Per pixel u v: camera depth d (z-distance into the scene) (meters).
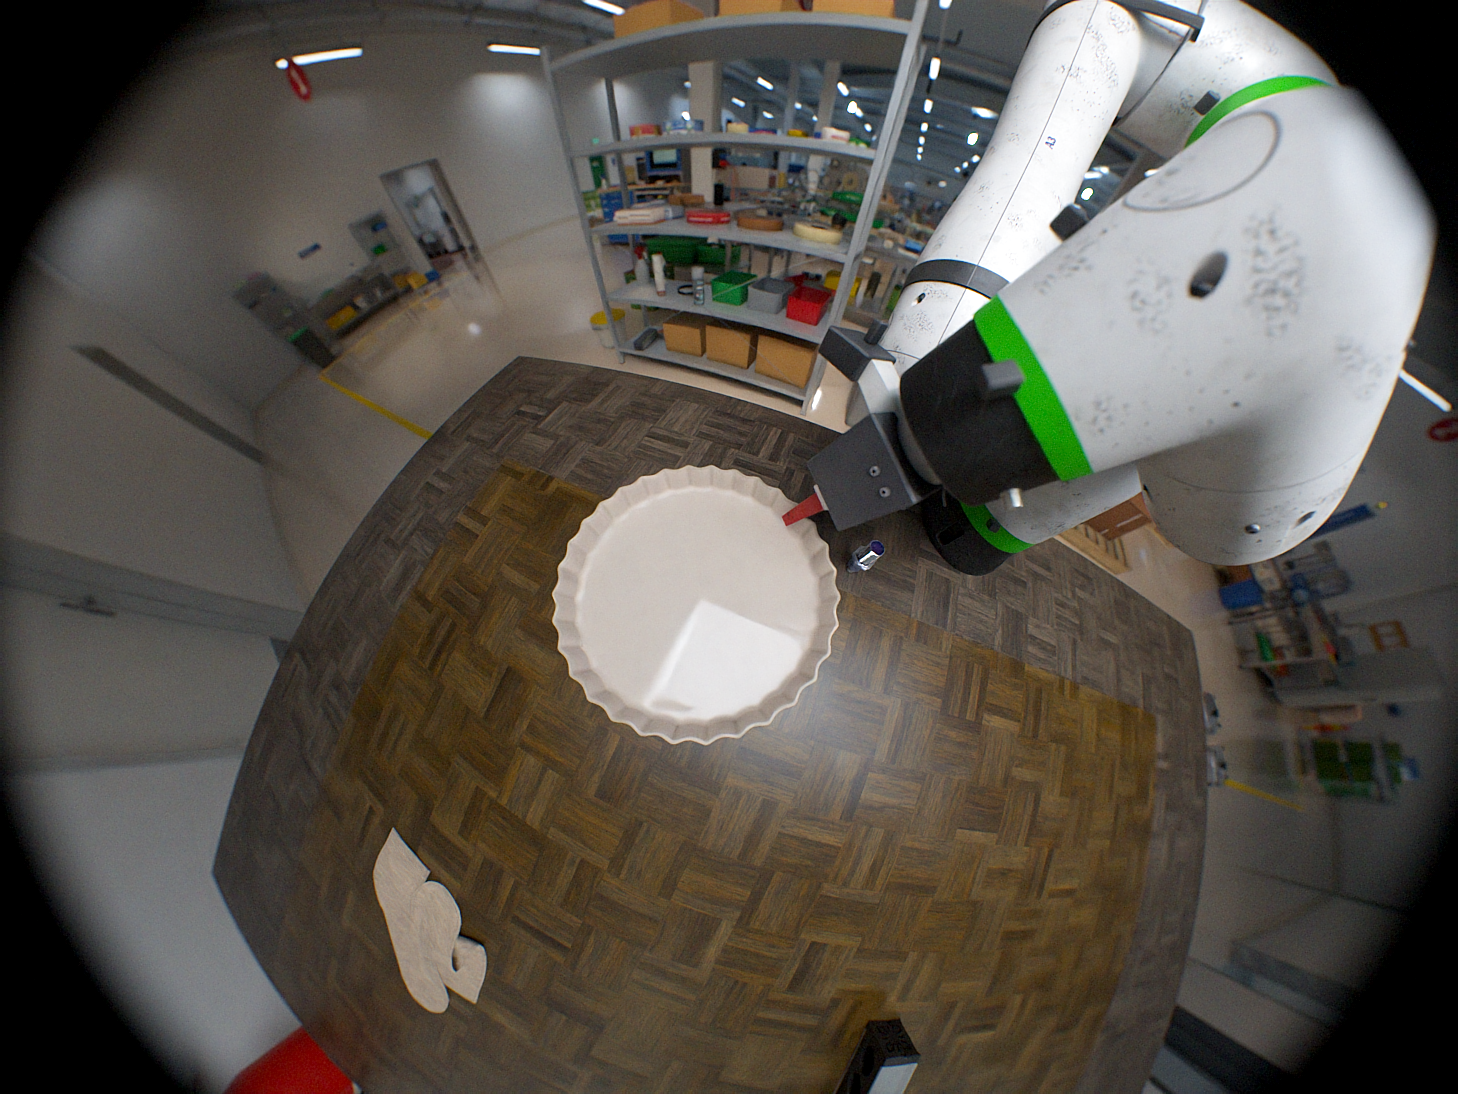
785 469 0.376
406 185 3.583
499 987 0.101
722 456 0.380
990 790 0.216
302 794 0.137
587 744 0.232
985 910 0.154
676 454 0.378
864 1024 0.104
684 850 0.197
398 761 0.191
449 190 3.021
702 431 0.398
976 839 0.194
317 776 0.154
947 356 0.103
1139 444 0.056
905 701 0.262
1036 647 0.287
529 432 0.392
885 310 2.091
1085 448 0.070
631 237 1.244
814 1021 0.110
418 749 0.202
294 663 0.204
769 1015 0.116
